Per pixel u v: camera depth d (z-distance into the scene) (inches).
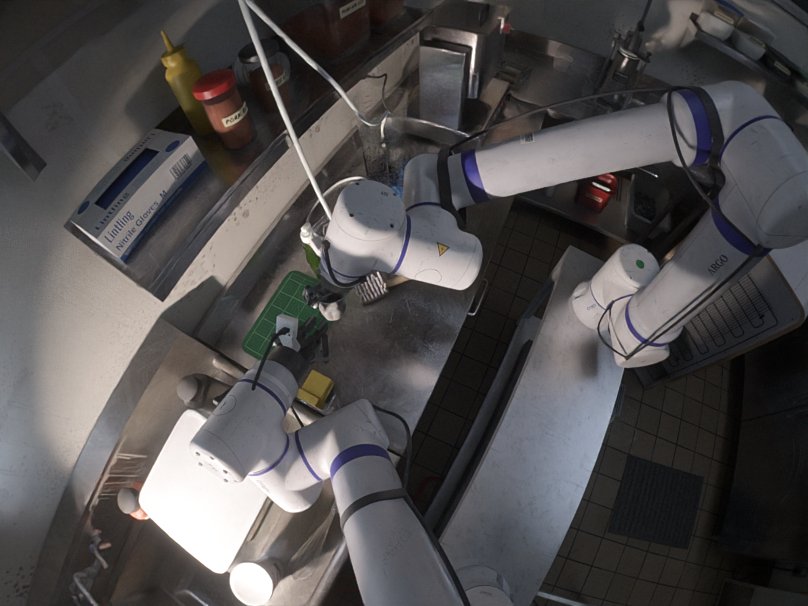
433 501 54.57
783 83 33.15
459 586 10.29
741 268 14.23
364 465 17.05
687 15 41.15
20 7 7.47
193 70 17.35
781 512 32.38
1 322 13.99
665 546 50.12
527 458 35.00
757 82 41.60
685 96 14.06
